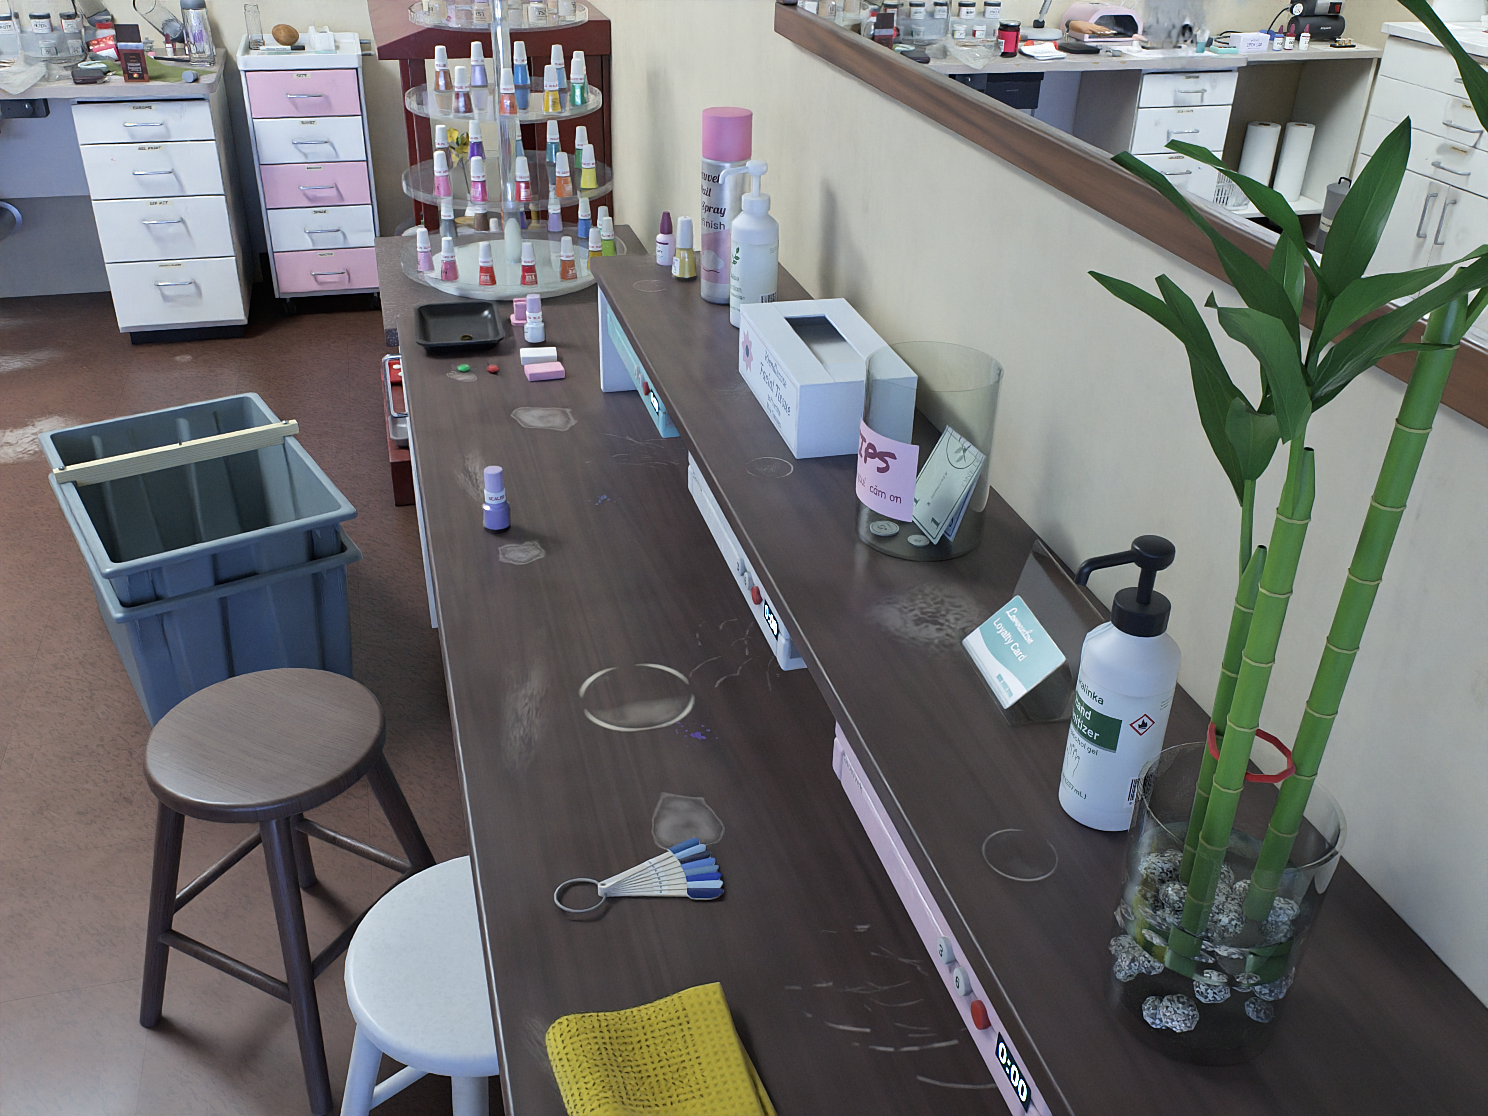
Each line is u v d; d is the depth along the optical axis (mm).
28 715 2448
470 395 1856
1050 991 706
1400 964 728
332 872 2114
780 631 1088
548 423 1780
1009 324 1154
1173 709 928
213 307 4019
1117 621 763
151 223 3829
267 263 4551
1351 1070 667
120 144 3741
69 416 3589
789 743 1194
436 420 1781
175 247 3908
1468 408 644
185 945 1761
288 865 1629
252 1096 1752
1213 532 896
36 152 4064
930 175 1281
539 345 2027
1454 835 713
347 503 2339
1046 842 807
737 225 1510
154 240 3884
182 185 3832
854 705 924
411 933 1406
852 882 1043
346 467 3361
